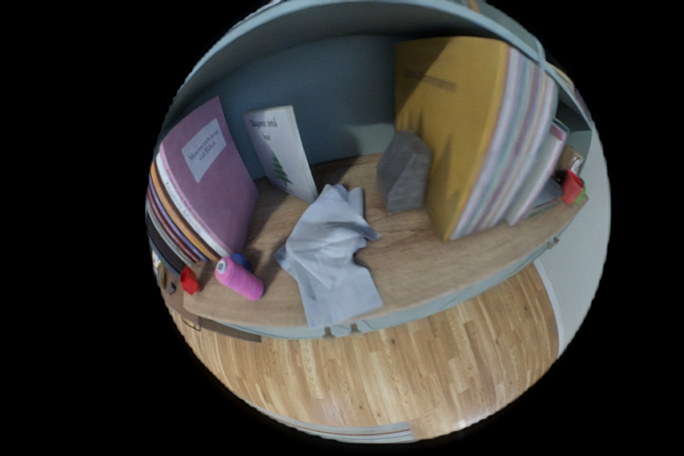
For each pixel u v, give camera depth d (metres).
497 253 0.279
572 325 0.312
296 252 0.266
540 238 0.288
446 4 0.066
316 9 0.071
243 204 0.325
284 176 0.351
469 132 0.173
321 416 0.351
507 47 0.073
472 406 0.335
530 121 0.140
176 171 0.117
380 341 0.687
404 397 0.470
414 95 0.278
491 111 0.129
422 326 0.727
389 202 0.328
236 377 0.373
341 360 0.616
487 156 0.176
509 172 0.203
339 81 0.337
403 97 0.329
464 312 0.750
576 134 0.366
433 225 0.331
